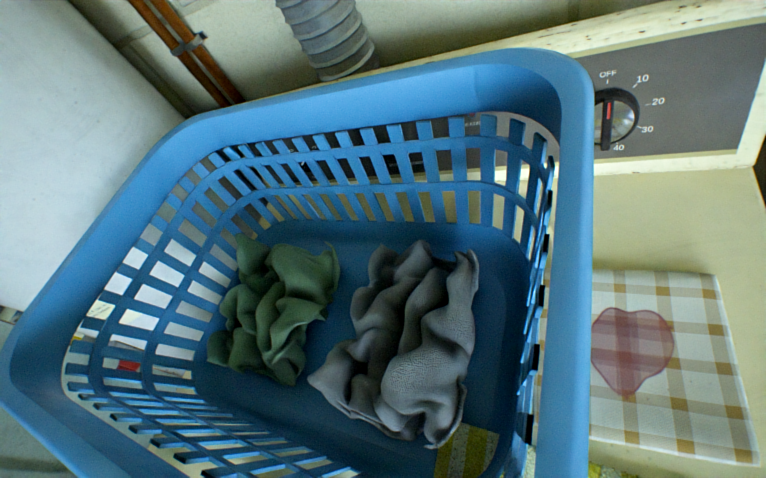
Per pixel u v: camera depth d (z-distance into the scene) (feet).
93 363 1.261
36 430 0.835
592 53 1.145
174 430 0.989
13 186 1.471
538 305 0.737
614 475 0.922
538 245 0.918
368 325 1.209
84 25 1.777
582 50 1.150
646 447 0.910
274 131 1.418
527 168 1.504
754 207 1.136
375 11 1.735
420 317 1.193
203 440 0.967
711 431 0.873
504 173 1.563
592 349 1.061
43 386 1.090
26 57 1.440
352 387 1.172
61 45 1.575
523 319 1.151
